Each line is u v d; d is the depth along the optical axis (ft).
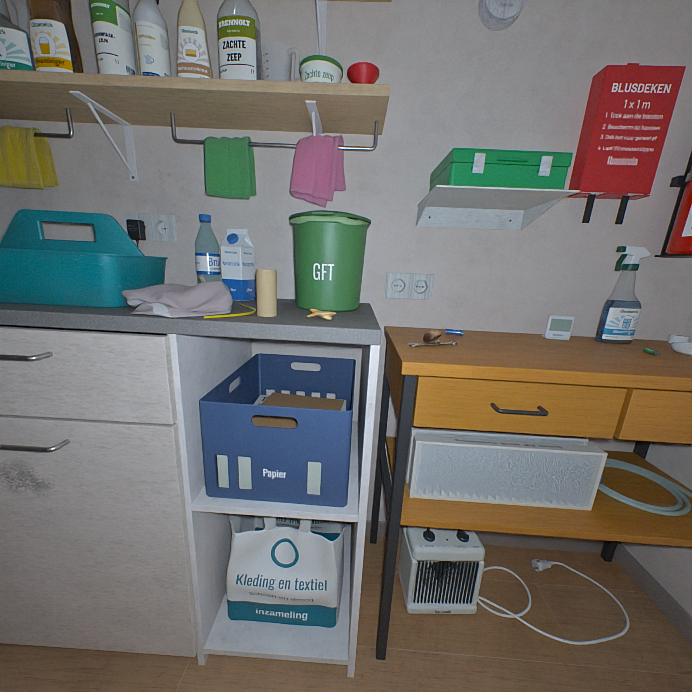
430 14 2.690
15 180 2.816
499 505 2.627
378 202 3.076
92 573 2.396
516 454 2.572
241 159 2.724
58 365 1.972
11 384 2.018
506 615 3.185
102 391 2.006
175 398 2.072
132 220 3.090
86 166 3.101
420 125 2.898
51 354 1.945
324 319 2.145
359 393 3.433
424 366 2.050
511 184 2.371
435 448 2.596
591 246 3.101
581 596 3.438
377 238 3.160
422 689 2.611
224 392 2.573
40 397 2.034
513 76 2.777
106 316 1.915
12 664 2.659
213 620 2.829
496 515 2.517
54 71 2.478
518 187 2.376
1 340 1.945
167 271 3.329
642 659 2.904
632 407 2.105
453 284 3.244
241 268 2.883
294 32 2.760
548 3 2.642
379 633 2.711
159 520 2.246
